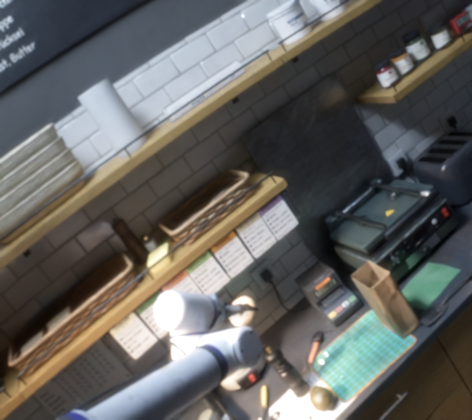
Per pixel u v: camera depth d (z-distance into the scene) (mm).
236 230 1858
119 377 1932
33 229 1551
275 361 1743
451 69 2639
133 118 1751
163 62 1924
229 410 1926
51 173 1586
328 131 2302
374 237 2047
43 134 1567
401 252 2078
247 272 2194
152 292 1714
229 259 1853
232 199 1913
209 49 2012
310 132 2258
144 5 1860
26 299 1742
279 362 1753
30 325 1723
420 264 2151
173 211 1970
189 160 2019
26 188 1544
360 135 2387
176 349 1419
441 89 2620
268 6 2117
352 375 1797
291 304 2315
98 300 1654
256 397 1922
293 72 2208
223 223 1840
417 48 2295
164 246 1817
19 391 1508
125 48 1844
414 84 2181
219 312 1525
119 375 1931
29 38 1659
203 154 2047
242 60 2089
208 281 1820
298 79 2224
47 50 1696
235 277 2168
